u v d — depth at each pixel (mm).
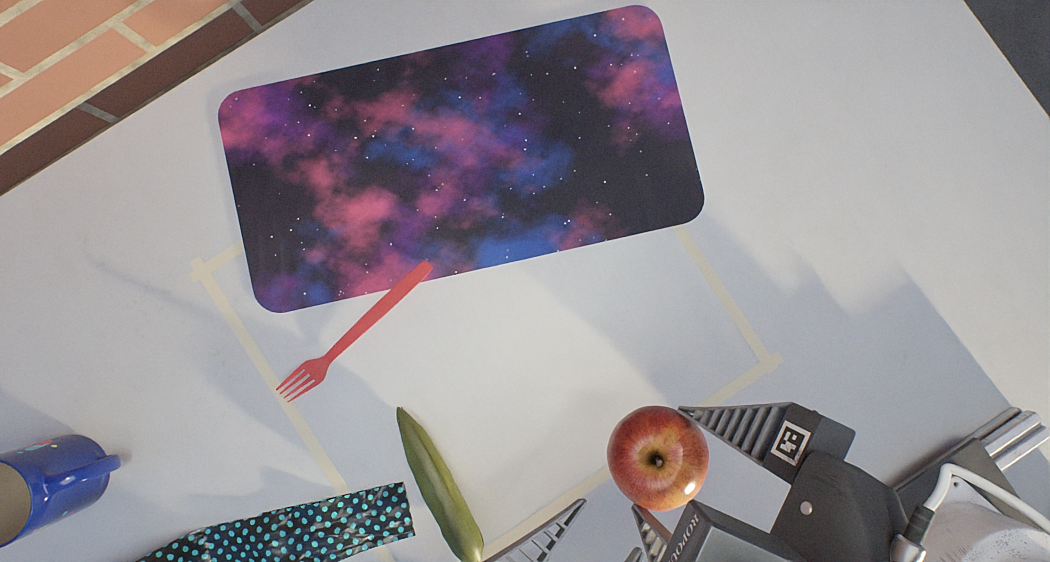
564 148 637
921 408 624
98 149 638
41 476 533
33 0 508
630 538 616
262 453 620
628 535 616
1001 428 601
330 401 624
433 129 638
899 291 631
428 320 628
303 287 628
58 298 629
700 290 631
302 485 619
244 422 622
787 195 637
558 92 640
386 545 615
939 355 627
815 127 641
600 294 630
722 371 626
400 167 636
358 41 645
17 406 623
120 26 586
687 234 634
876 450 622
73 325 627
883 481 620
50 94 610
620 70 642
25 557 614
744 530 215
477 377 625
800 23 647
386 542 612
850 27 647
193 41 664
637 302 630
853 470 261
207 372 625
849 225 635
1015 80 644
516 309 629
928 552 542
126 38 604
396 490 616
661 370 626
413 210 633
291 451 621
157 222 634
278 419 622
